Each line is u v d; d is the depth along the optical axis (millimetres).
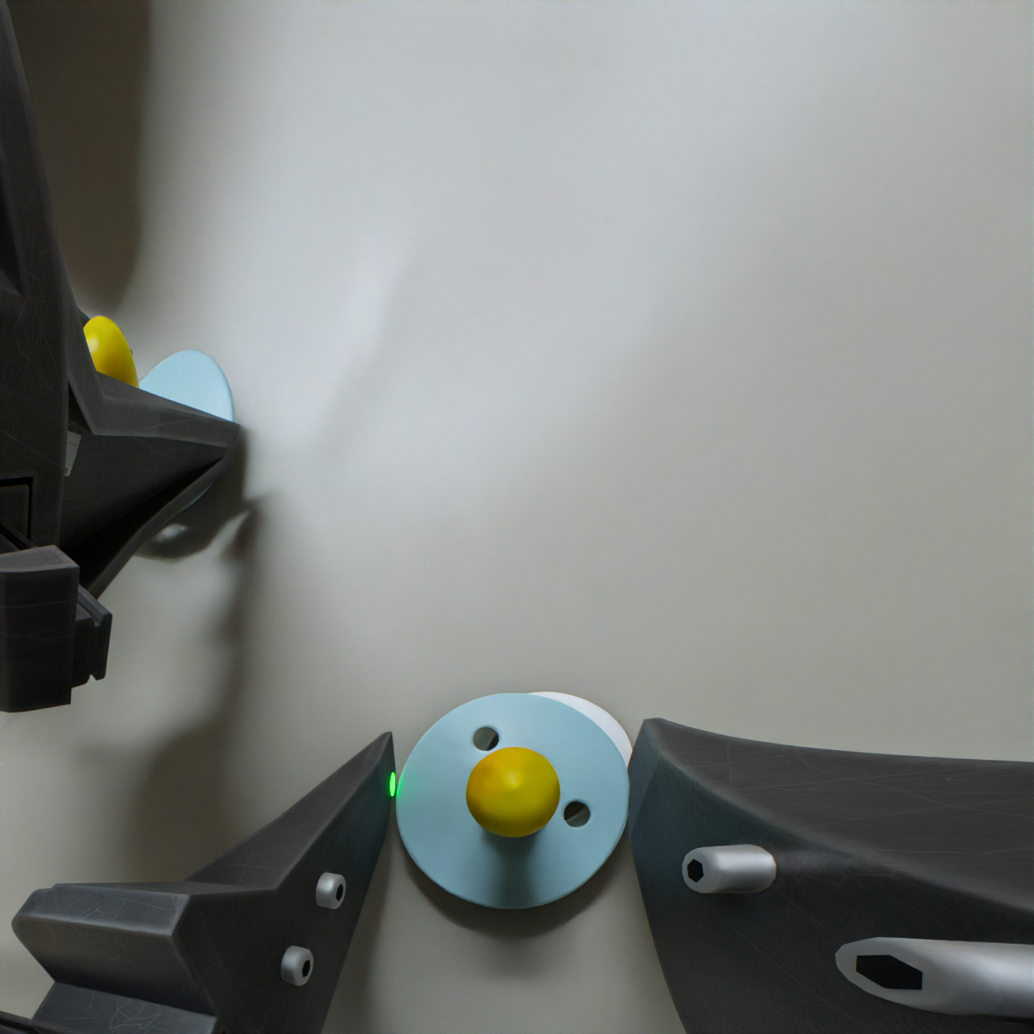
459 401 110
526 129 109
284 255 127
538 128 109
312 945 93
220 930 69
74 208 156
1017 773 63
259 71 131
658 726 85
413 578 116
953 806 60
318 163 125
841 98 97
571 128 107
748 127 99
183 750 151
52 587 53
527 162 109
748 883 63
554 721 97
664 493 97
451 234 112
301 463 126
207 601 143
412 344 114
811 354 94
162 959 64
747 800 66
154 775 156
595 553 100
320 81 125
